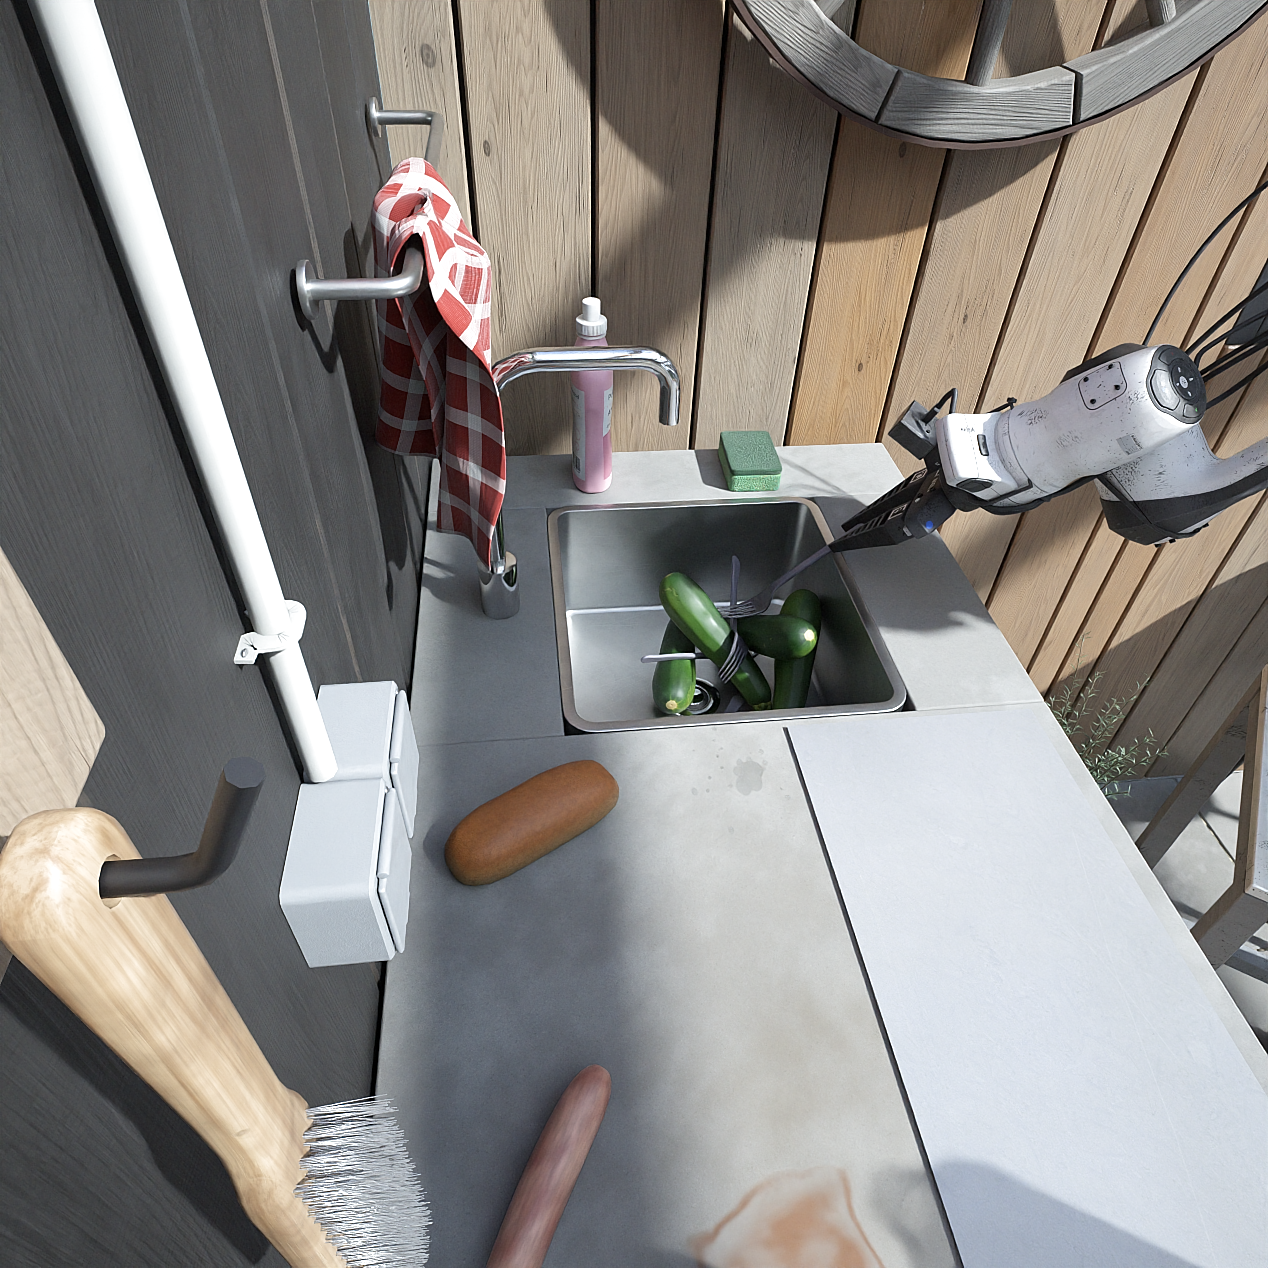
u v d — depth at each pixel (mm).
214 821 133
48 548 228
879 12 889
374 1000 594
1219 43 893
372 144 810
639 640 1109
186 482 322
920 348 1149
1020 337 1157
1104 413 720
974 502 829
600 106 915
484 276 610
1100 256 1094
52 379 235
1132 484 797
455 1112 552
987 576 1447
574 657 1083
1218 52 951
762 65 908
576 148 940
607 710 1020
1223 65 960
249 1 442
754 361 1133
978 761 771
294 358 488
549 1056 578
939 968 629
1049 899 673
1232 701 1766
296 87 525
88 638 246
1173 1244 509
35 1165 206
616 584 1124
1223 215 1076
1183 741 1842
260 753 388
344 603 577
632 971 623
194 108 355
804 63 852
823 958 635
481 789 736
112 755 255
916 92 881
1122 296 1133
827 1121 555
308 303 487
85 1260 225
